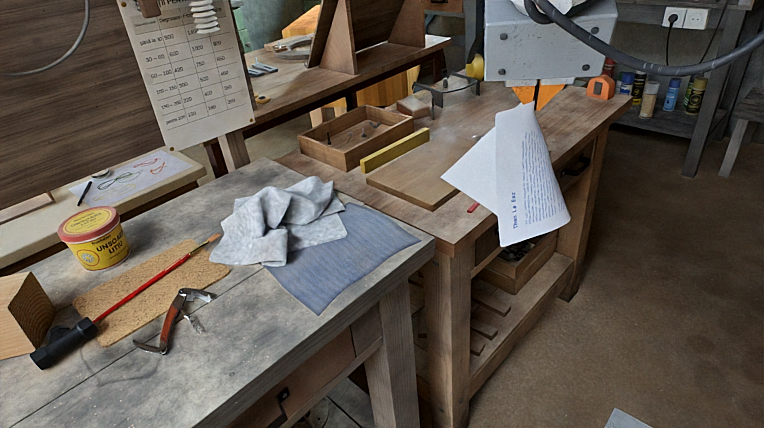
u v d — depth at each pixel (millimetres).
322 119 2597
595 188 1567
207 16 885
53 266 865
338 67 1526
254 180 1073
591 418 1411
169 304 744
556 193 521
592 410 1432
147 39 868
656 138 2840
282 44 1842
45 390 632
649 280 1864
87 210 855
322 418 1239
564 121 1302
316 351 696
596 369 1549
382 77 1616
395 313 899
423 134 1252
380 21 1666
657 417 1395
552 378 1536
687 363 1538
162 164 1255
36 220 1069
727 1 1974
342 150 1254
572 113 1342
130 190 1148
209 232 913
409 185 1055
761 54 2493
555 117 1329
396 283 794
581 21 365
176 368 643
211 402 593
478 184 581
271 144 3266
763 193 2278
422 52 1671
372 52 1696
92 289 792
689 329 1650
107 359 667
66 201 1131
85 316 739
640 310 1741
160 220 966
